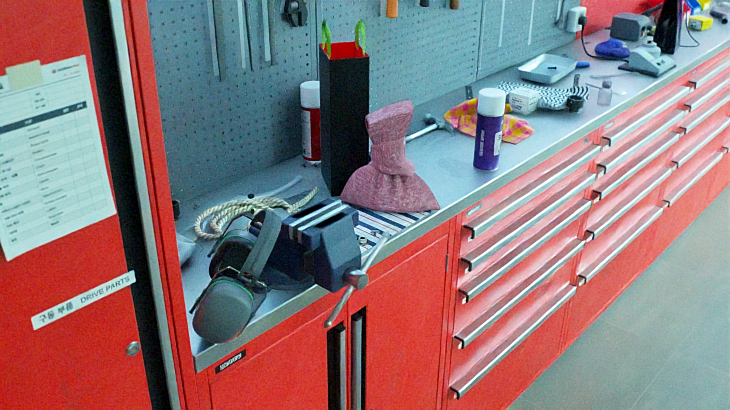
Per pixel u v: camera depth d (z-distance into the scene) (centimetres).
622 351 271.3
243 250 134.0
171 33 150.2
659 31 277.4
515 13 251.8
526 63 251.1
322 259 128.4
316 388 150.6
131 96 94.1
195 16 153.3
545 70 254.2
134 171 98.2
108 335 104.8
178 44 152.4
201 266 143.9
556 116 218.0
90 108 91.2
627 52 269.9
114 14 88.5
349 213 131.8
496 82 245.7
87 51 88.5
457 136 203.6
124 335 107.1
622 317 290.0
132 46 93.0
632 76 253.2
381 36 201.4
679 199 320.1
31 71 83.9
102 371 106.1
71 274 96.9
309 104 180.0
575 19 280.4
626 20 291.8
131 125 95.4
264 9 166.9
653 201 290.5
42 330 96.2
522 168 189.7
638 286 309.4
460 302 188.1
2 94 82.2
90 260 98.5
